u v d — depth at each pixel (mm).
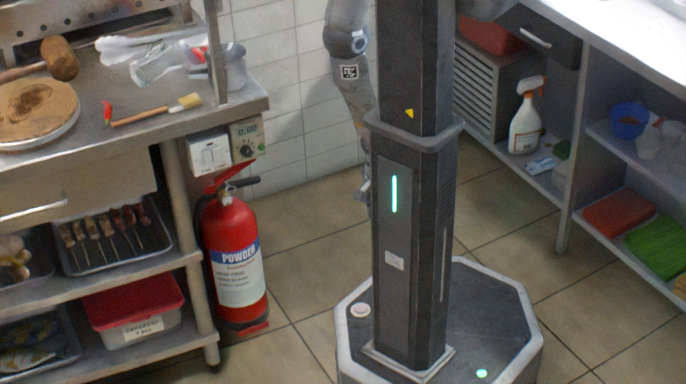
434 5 1351
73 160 1607
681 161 2010
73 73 1844
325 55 2676
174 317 2010
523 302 1903
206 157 1750
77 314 2062
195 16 2120
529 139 2599
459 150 2943
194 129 1706
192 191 2072
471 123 2782
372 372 1746
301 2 2563
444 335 1722
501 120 2657
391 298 1665
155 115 1698
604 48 2004
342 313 1929
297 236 2582
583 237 2450
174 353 1961
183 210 1813
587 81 2133
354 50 1682
